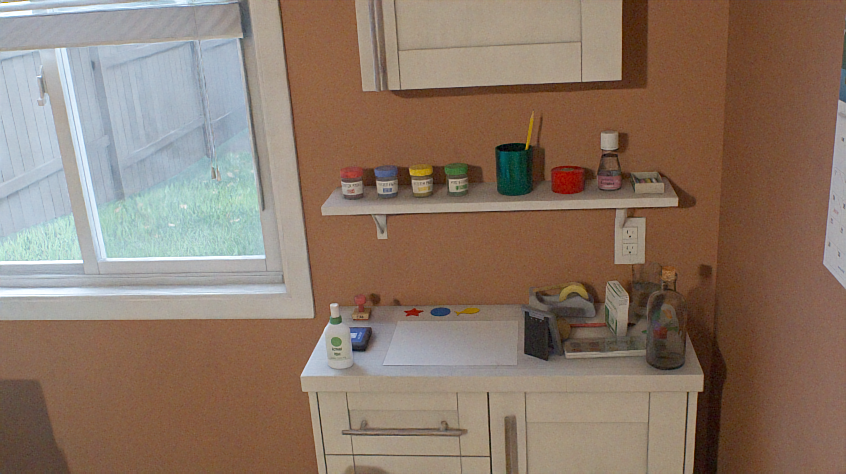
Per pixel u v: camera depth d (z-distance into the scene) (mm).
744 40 1630
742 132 1668
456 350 1803
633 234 1934
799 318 1325
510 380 1686
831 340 1179
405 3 1645
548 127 1879
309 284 2059
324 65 1890
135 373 2225
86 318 2164
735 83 1714
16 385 2285
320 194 1995
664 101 1831
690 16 1765
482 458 1772
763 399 1549
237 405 2221
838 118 1121
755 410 1609
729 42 1756
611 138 1773
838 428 1155
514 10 1626
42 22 1934
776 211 1443
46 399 2289
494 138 1902
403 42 1671
